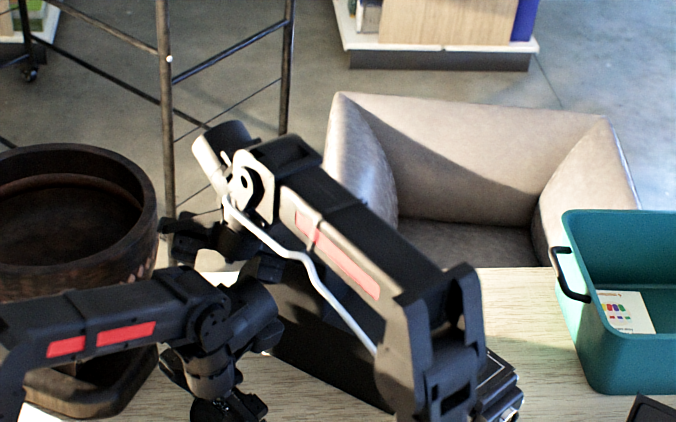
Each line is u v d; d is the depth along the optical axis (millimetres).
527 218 2297
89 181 1187
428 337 763
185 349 1019
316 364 1245
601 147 2186
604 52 4082
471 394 818
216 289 972
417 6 3628
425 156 2226
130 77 3585
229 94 3553
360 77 3735
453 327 815
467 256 2172
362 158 2090
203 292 954
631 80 3909
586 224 1386
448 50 3773
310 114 3494
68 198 1204
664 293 1453
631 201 2019
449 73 3822
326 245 839
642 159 3454
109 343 879
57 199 1202
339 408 1227
